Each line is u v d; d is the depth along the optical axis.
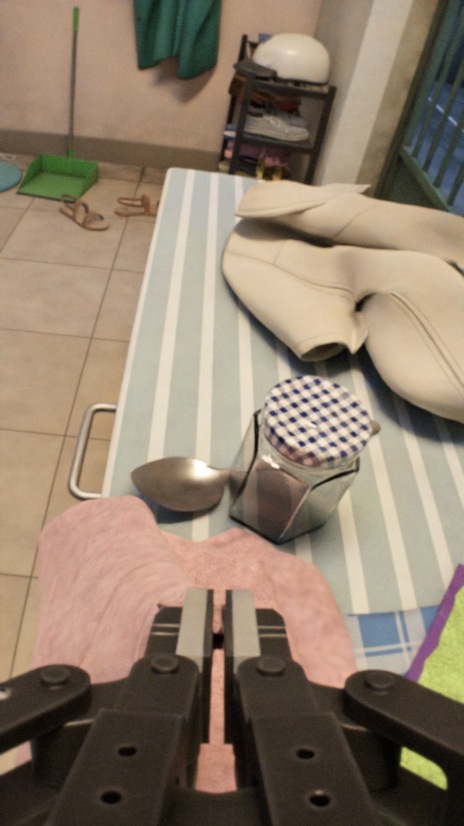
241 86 2.135
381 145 1.730
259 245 0.544
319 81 1.756
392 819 0.063
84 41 2.215
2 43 2.193
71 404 1.476
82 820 0.055
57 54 2.249
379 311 0.416
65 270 1.911
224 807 0.065
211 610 0.127
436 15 1.409
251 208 0.531
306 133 1.852
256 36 2.226
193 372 0.416
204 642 0.111
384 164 1.769
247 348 0.447
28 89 2.355
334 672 0.259
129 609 0.180
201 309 0.474
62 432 1.404
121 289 1.881
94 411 0.512
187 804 0.066
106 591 0.208
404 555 0.331
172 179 0.656
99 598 0.210
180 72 2.202
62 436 1.395
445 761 0.076
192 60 2.151
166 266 0.513
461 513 0.362
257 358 0.440
